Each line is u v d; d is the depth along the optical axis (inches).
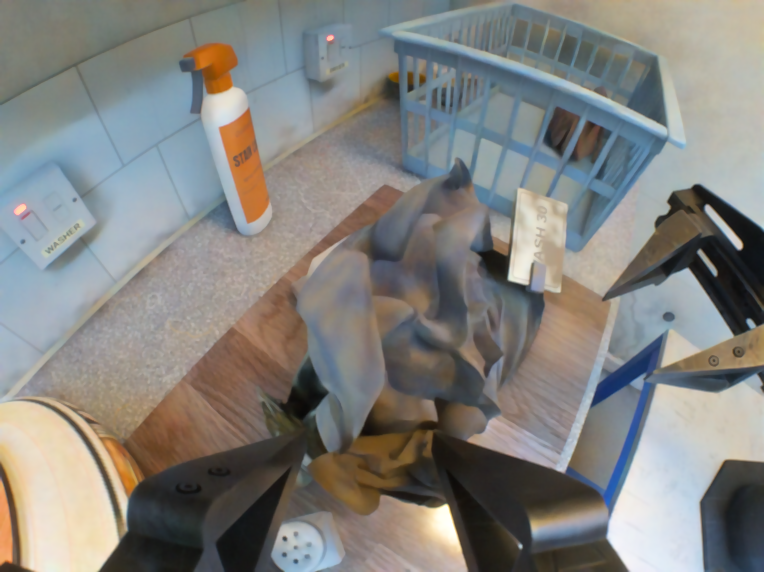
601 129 23.64
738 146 22.51
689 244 6.50
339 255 5.95
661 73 17.37
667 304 38.78
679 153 26.93
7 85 8.16
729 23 17.13
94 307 16.13
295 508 11.72
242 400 14.06
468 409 6.07
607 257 19.86
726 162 24.15
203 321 16.27
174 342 15.51
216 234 19.59
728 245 6.32
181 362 14.96
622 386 22.59
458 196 8.29
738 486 12.07
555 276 6.37
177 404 13.68
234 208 17.70
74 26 9.04
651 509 12.26
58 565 5.06
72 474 6.66
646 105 18.11
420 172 22.82
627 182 14.34
